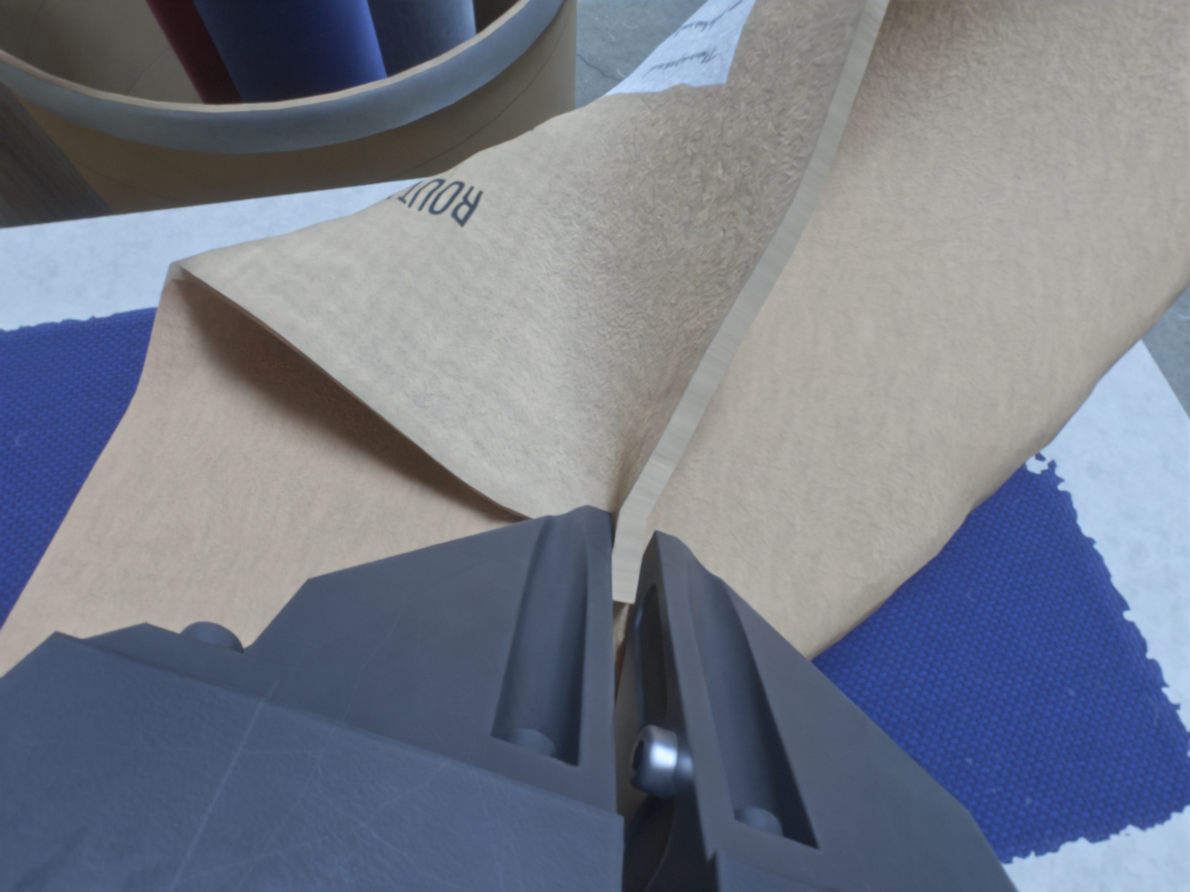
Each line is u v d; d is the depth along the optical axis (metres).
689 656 0.082
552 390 0.126
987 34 0.138
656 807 0.072
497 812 0.050
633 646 0.100
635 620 0.105
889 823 0.067
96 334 0.162
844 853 0.061
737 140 0.109
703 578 0.106
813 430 0.120
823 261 0.136
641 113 0.129
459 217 0.139
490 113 0.462
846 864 0.060
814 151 0.098
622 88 0.138
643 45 1.314
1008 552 0.149
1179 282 0.133
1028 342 0.124
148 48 0.656
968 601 0.144
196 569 0.133
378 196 0.182
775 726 0.076
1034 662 0.140
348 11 0.442
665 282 0.117
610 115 0.134
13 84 0.406
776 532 0.114
